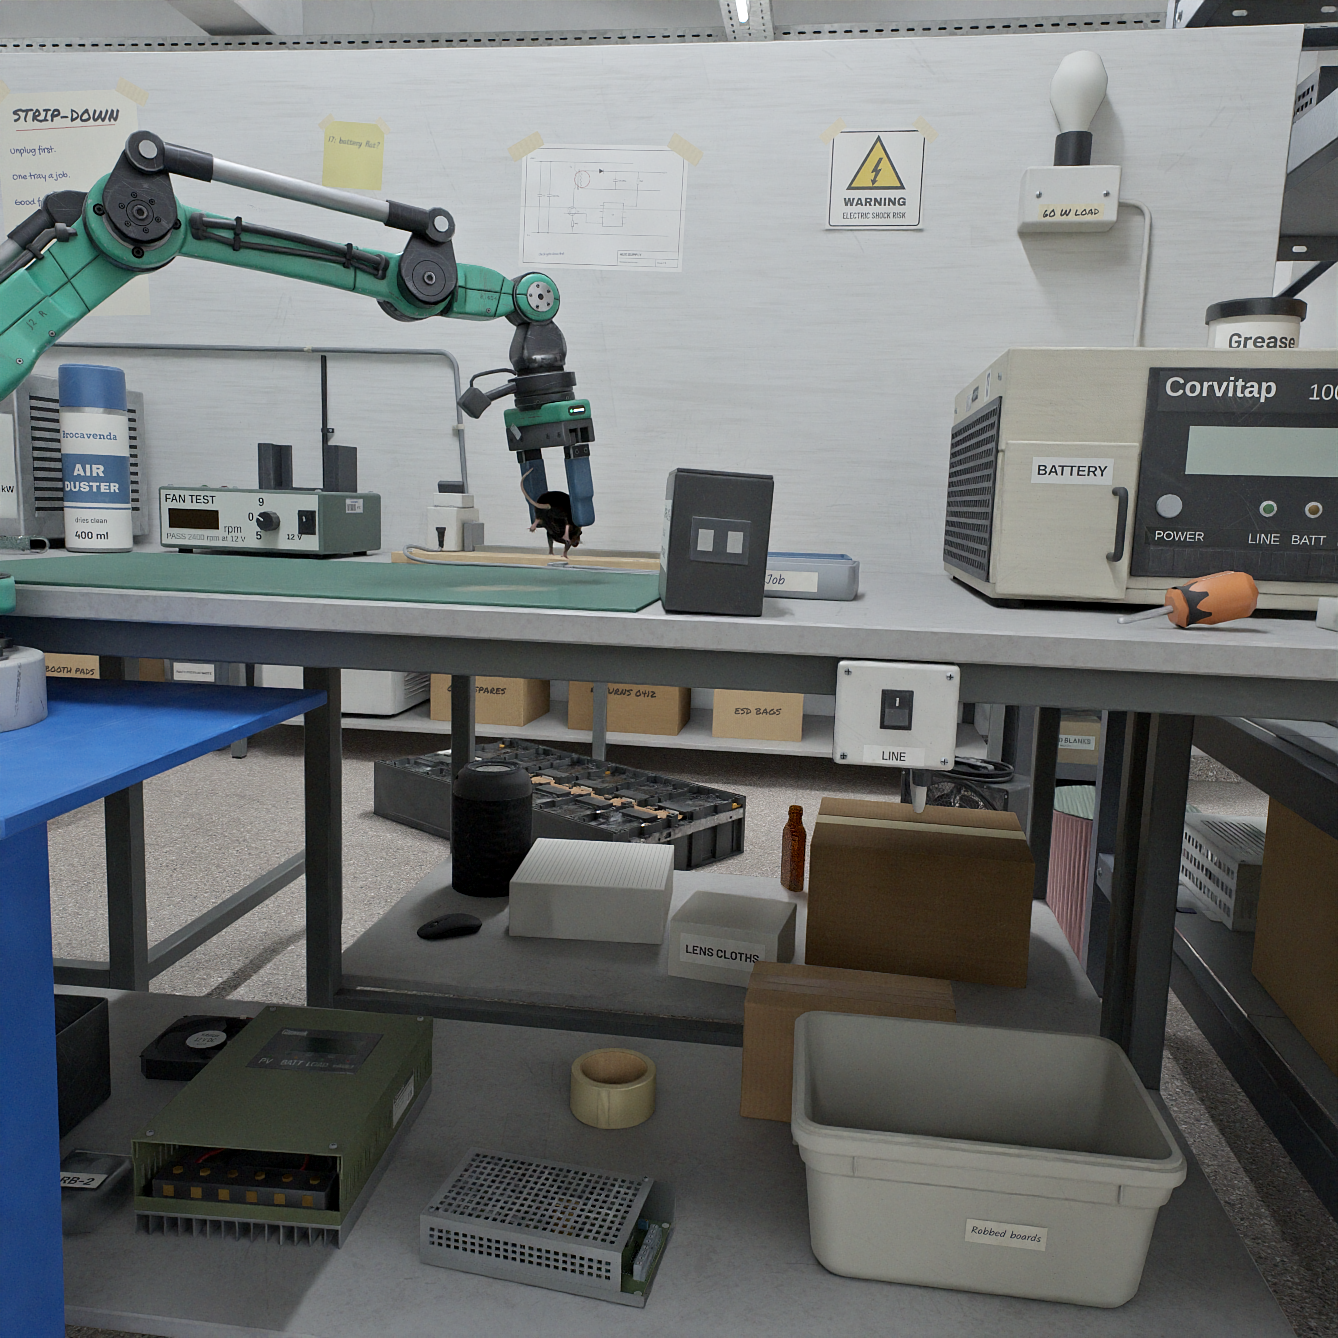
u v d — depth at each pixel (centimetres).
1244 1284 108.4
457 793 209.2
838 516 138.2
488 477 143.7
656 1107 135.4
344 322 143.6
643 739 380.8
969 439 112.0
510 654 83.2
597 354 139.7
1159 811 139.4
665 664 81.7
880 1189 103.2
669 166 135.5
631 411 140.0
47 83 144.8
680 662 81.5
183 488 129.2
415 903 205.4
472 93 137.6
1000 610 90.6
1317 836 142.7
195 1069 138.1
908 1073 124.1
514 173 138.2
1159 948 141.6
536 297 94.2
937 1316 102.4
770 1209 116.7
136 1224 110.3
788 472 138.4
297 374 145.4
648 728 389.0
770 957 172.2
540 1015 167.0
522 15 422.2
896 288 133.8
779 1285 105.6
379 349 142.5
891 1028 124.2
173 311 146.6
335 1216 108.3
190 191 144.1
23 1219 84.6
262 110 141.5
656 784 322.4
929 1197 102.8
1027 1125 122.7
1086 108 124.4
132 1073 139.9
